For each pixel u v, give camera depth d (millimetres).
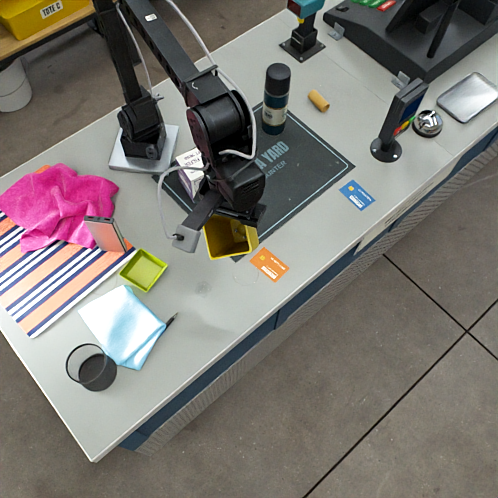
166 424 1516
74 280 1150
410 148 1347
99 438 1004
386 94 1431
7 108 2499
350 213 1252
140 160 1283
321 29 1543
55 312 1115
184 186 1254
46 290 1137
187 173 1169
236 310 1131
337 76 1457
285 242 1211
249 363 1769
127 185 1272
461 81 1445
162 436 1620
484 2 1404
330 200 1268
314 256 1196
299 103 1408
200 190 818
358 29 1462
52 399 1035
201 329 1109
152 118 1143
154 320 1095
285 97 1223
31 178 1241
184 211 1242
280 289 1156
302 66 1471
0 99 2432
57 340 1090
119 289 1128
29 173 1259
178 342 1095
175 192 1263
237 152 682
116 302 1113
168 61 701
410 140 1360
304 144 1340
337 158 1323
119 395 1042
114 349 1072
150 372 1064
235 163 701
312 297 1685
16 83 2407
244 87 1429
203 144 683
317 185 1283
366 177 1302
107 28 964
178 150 1325
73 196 1238
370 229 1246
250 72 1455
